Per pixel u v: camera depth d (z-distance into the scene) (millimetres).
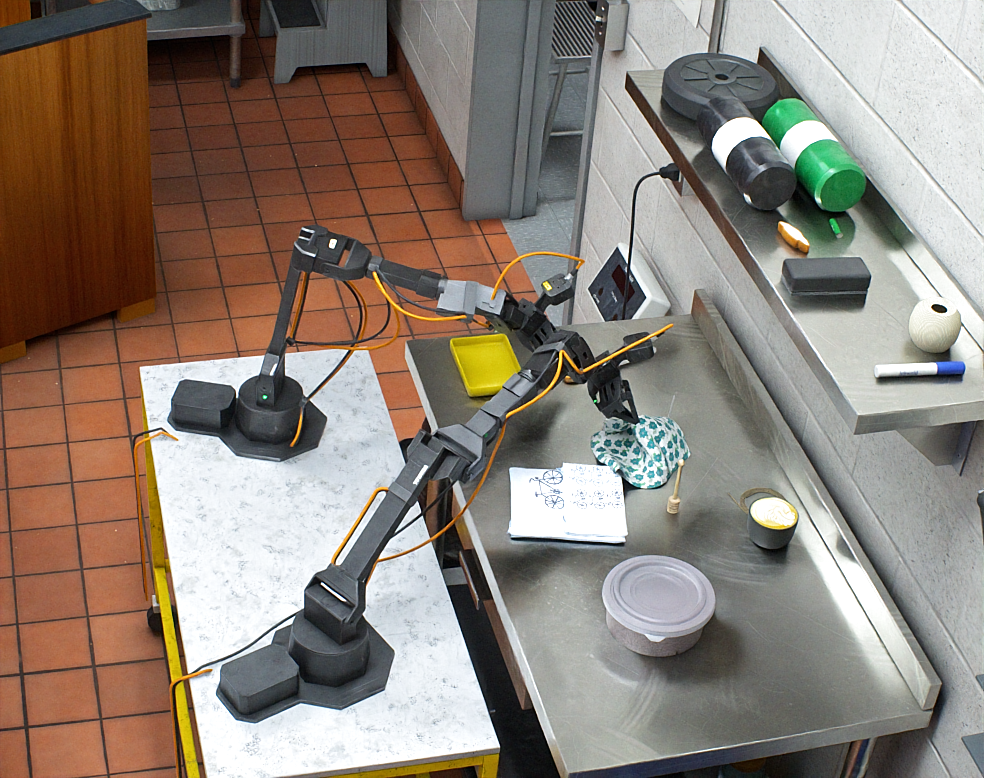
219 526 3155
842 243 2686
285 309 3202
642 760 2588
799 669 2761
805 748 2677
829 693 2723
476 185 5360
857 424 2349
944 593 2687
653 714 2664
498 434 3183
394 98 6037
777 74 3075
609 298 3797
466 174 5347
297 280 3167
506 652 2972
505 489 3063
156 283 5038
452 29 5391
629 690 2701
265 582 3050
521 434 3188
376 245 5281
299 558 3106
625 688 2704
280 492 3243
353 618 2806
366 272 3129
